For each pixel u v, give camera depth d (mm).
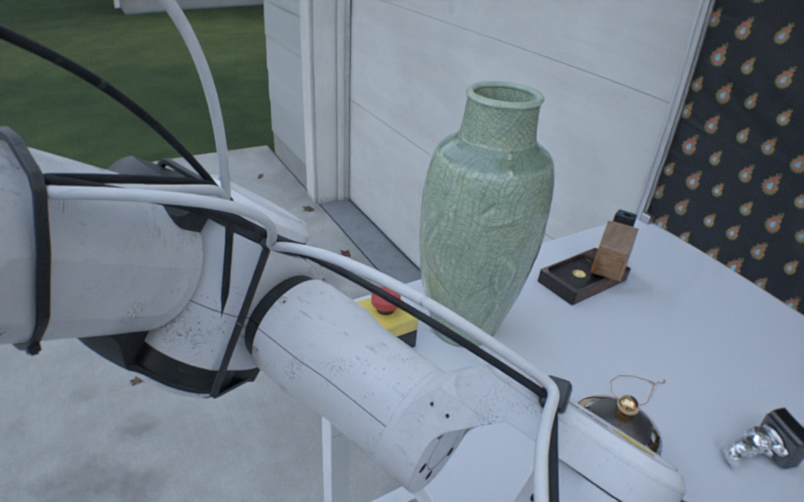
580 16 1229
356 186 2619
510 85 597
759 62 793
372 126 2316
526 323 776
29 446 1428
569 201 1402
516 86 594
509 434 610
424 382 282
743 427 630
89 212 224
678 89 920
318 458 1473
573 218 1407
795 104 764
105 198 194
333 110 2467
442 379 275
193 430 1526
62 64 183
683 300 845
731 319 810
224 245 307
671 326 789
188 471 1416
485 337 225
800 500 548
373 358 293
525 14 1385
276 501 1361
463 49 1648
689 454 596
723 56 842
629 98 1176
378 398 280
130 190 197
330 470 935
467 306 655
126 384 1652
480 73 1597
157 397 1618
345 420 291
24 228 189
